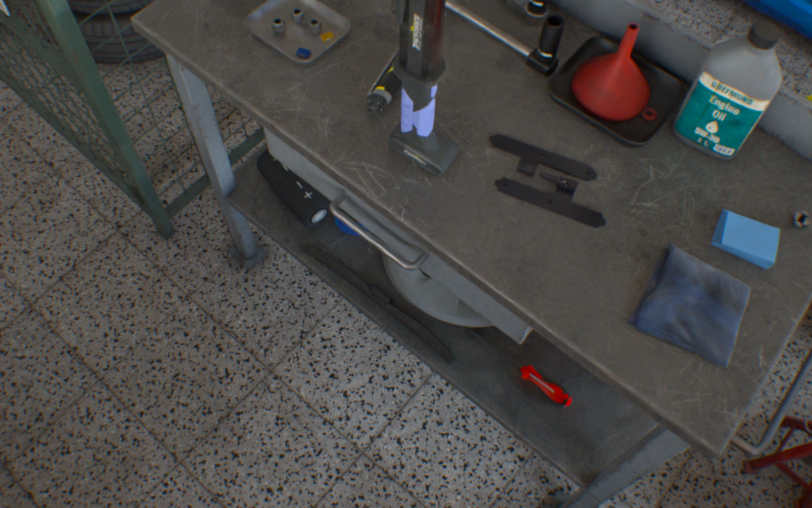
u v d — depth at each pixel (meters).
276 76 1.136
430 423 1.720
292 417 1.723
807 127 1.029
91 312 1.852
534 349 1.480
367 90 1.122
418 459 1.676
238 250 1.914
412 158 1.040
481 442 1.697
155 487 1.632
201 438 1.693
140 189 1.745
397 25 1.194
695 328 0.919
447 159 1.033
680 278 0.943
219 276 1.910
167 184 2.055
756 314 0.937
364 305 1.526
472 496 1.633
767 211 1.019
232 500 1.622
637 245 0.989
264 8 1.192
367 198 1.034
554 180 1.028
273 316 1.855
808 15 2.304
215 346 1.811
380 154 1.062
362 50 1.165
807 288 0.956
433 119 1.095
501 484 1.647
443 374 1.452
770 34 0.885
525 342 1.487
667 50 1.118
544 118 1.099
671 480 1.650
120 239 1.963
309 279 1.909
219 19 1.199
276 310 1.863
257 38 1.162
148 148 2.118
